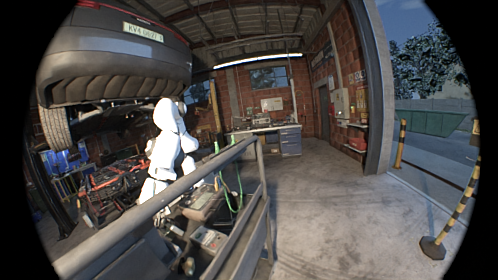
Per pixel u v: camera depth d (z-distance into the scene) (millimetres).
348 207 1310
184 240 383
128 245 105
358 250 760
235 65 4726
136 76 883
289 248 1018
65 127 520
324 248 913
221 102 5253
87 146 3185
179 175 3240
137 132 6176
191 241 351
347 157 2733
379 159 1658
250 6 2540
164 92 1497
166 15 2308
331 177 2082
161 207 129
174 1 1869
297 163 2960
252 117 3552
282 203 1715
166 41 987
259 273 694
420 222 639
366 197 1353
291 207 1598
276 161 3296
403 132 1485
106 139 4169
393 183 1379
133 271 100
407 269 383
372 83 1359
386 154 1608
